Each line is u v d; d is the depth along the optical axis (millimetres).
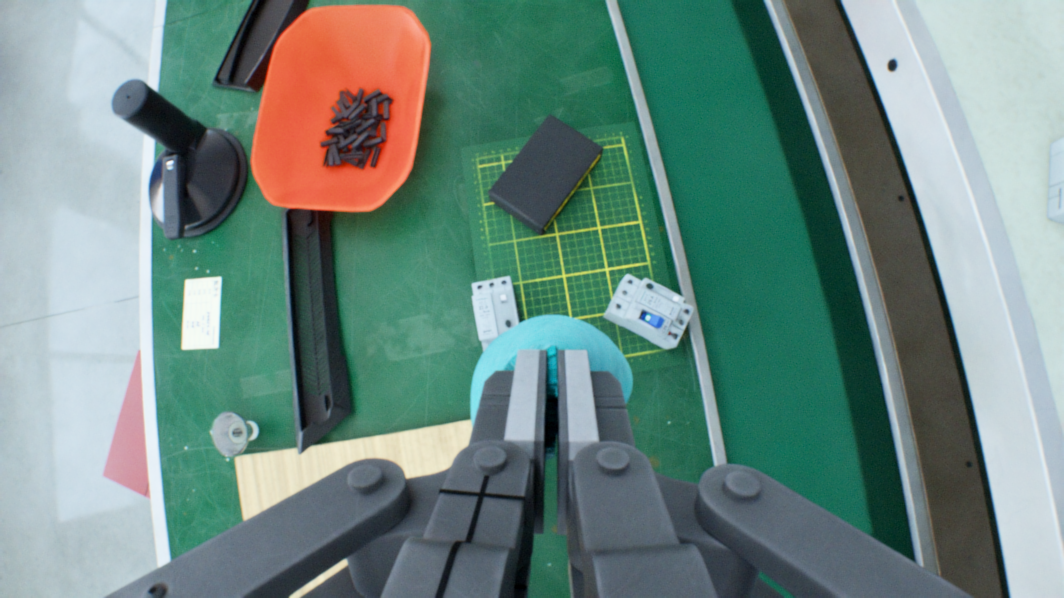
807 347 527
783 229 551
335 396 521
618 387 102
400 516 67
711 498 63
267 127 546
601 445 76
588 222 564
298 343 547
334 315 548
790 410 517
